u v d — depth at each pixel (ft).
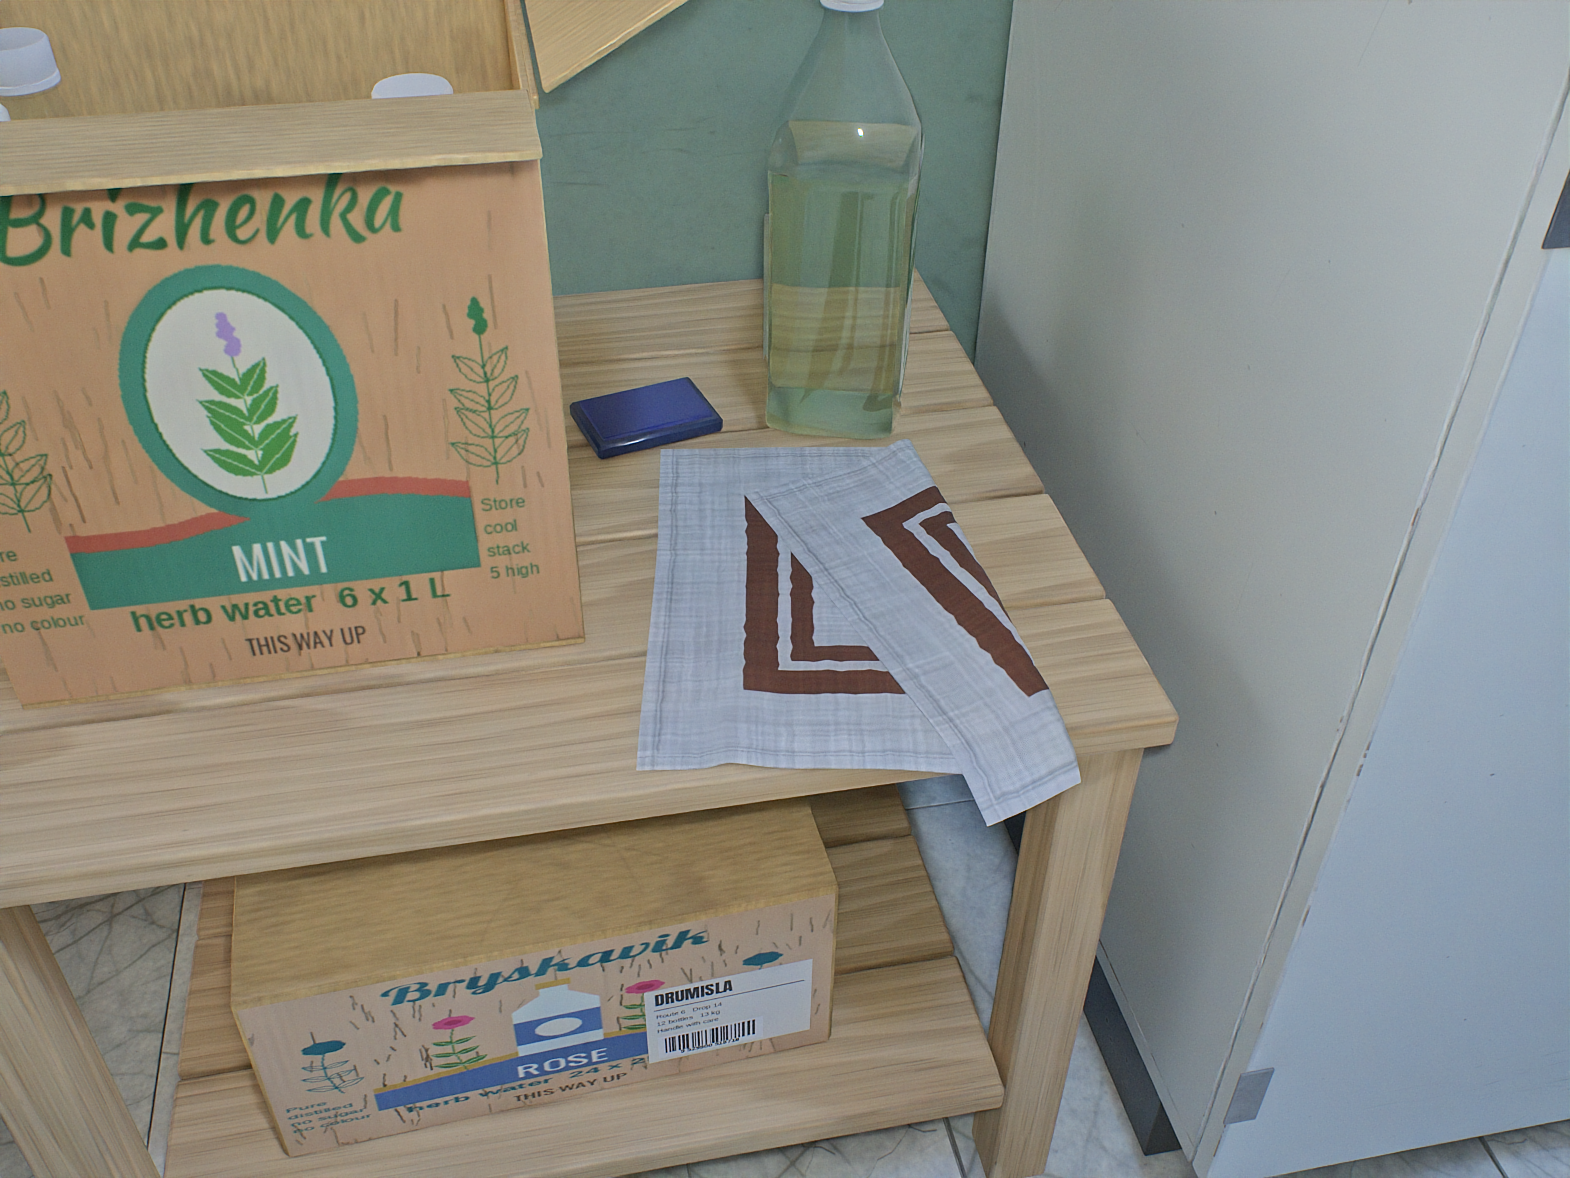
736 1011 2.868
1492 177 1.717
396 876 2.711
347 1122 2.779
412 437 2.135
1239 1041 2.659
